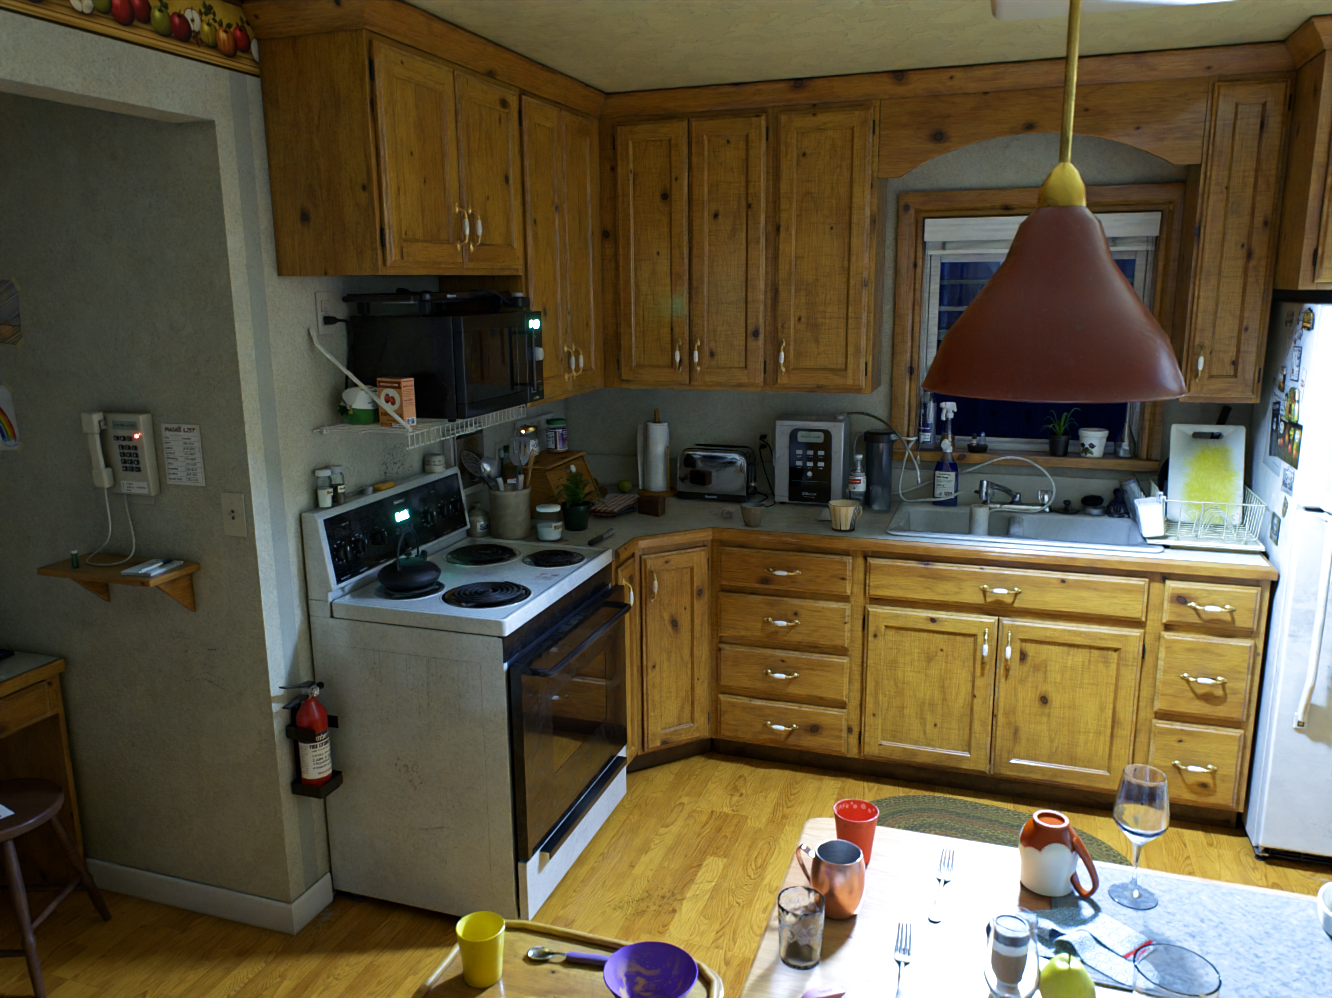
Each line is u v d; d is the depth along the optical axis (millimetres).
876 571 3413
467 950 1475
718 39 2875
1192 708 3167
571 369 3596
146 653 2795
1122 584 3162
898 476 3932
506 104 3029
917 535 3409
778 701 3641
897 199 3748
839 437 3812
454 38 2699
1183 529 3382
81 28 2025
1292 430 2967
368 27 2395
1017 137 3574
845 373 3612
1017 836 3247
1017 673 3330
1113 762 3281
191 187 2435
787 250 3593
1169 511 3417
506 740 2659
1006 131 3303
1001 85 3270
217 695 2739
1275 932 1592
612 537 3460
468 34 2735
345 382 2838
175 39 2250
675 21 2670
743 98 3536
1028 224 1181
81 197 2552
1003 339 1137
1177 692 3172
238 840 2822
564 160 3447
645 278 3796
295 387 2697
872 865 1795
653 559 3493
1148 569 3124
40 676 2808
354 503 2879
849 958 1550
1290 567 2912
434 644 2674
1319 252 2821
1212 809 3299
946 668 3409
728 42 2913
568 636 2886
